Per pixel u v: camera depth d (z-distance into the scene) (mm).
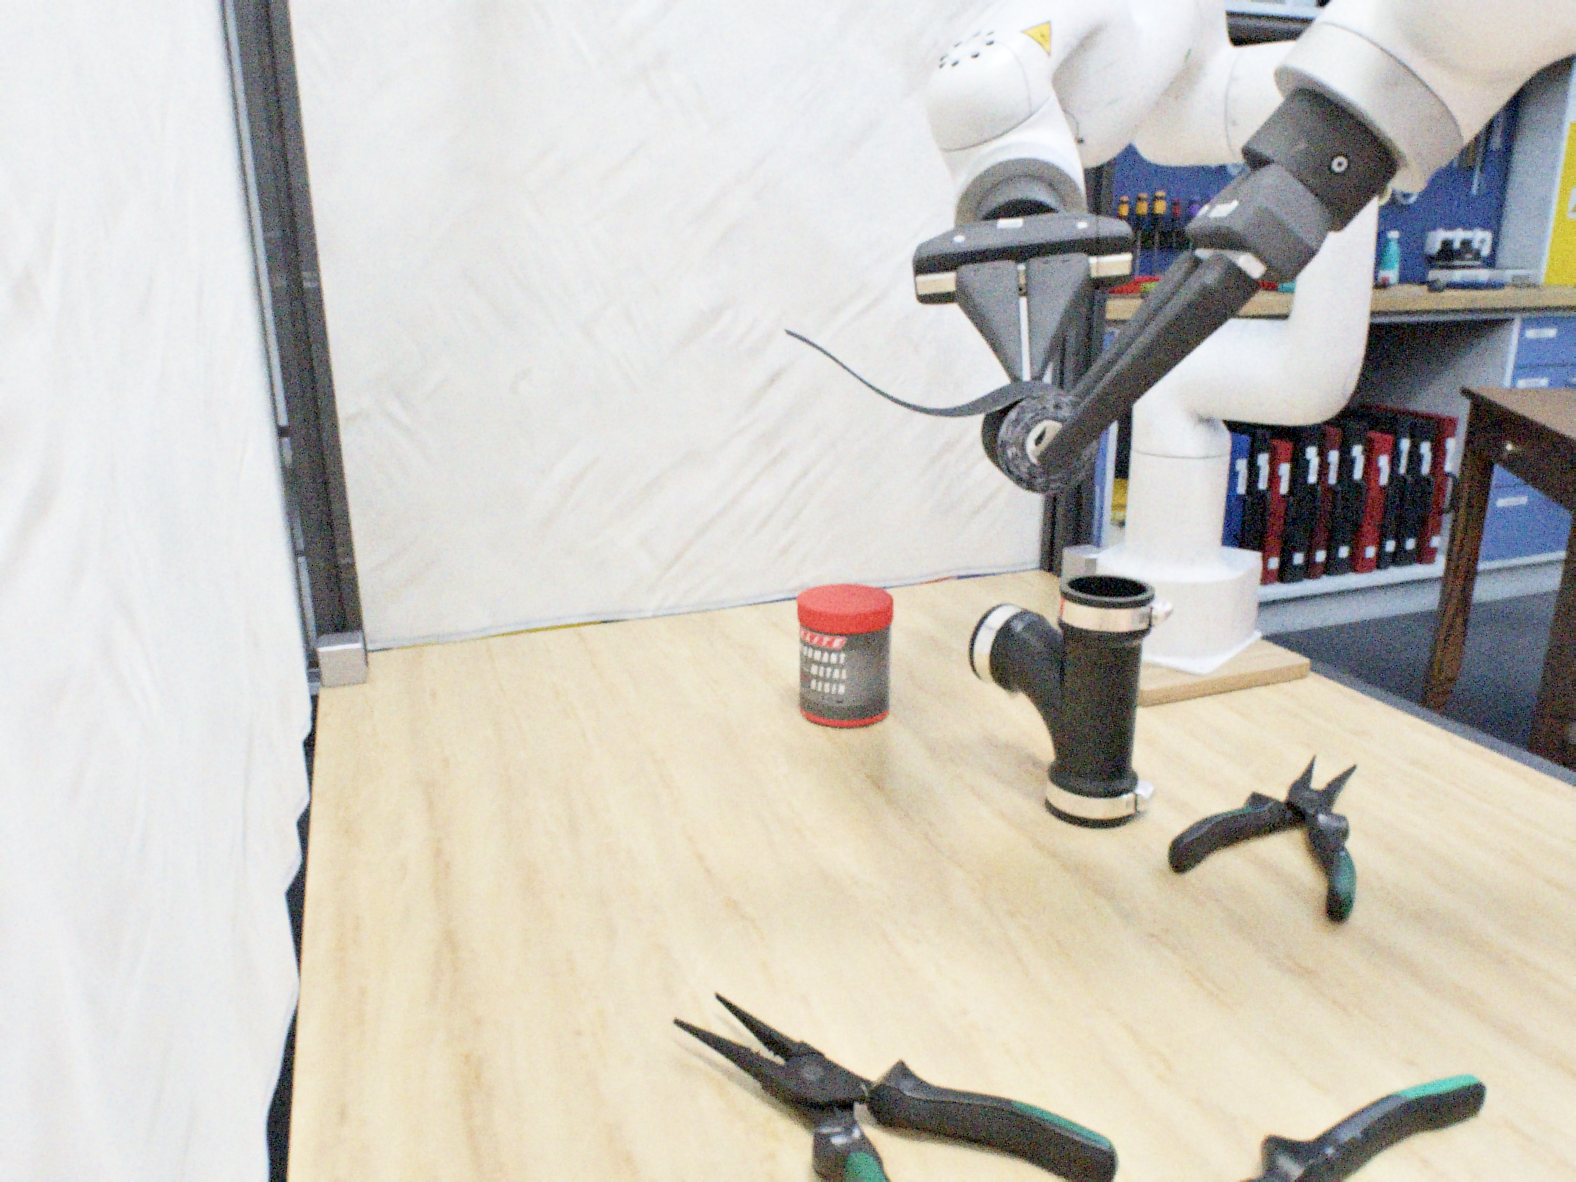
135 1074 291
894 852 687
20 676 247
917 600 1177
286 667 724
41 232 268
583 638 1073
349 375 979
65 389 275
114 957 283
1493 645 3032
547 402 1050
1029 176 635
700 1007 548
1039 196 618
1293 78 440
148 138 425
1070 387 1187
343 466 952
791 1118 477
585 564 1105
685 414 1091
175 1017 314
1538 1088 485
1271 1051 512
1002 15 664
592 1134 469
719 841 703
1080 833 707
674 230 1040
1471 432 2367
